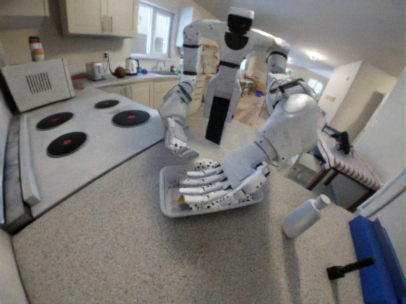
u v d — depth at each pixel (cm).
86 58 115.9
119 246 19.1
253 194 35.0
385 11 52.8
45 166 26.4
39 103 50.5
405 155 69.6
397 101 88.8
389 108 100.9
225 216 28.6
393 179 31.1
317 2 98.5
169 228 24.2
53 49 82.1
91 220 21.0
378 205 32.2
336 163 96.3
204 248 22.3
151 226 23.7
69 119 46.3
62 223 18.4
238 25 51.0
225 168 25.0
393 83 153.6
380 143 106.9
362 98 208.6
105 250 17.8
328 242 24.6
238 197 17.1
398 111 86.3
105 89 114.4
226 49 58.1
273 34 281.4
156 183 32.4
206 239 23.7
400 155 75.4
